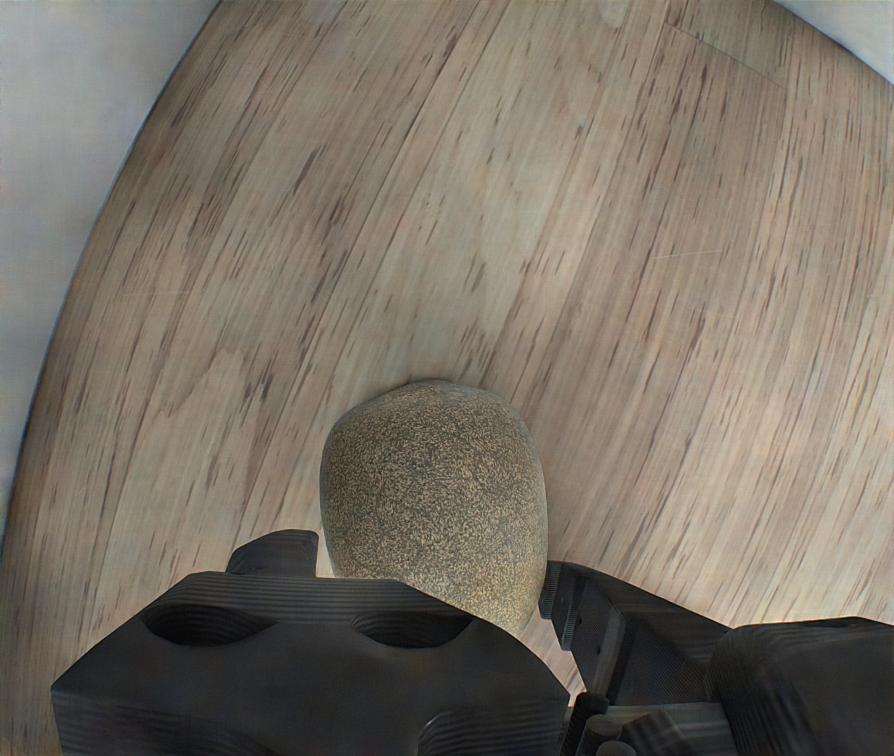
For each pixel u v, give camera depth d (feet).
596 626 0.225
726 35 0.361
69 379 0.385
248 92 0.380
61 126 0.292
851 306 0.355
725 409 0.361
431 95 0.373
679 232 0.364
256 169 0.379
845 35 0.349
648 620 0.191
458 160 0.372
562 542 0.366
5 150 0.253
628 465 0.364
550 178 0.368
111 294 0.384
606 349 0.366
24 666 0.388
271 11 0.380
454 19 0.373
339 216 0.375
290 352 0.376
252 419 0.377
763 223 0.360
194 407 0.379
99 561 0.383
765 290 0.360
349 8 0.377
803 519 0.356
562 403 0.367
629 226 0.365
